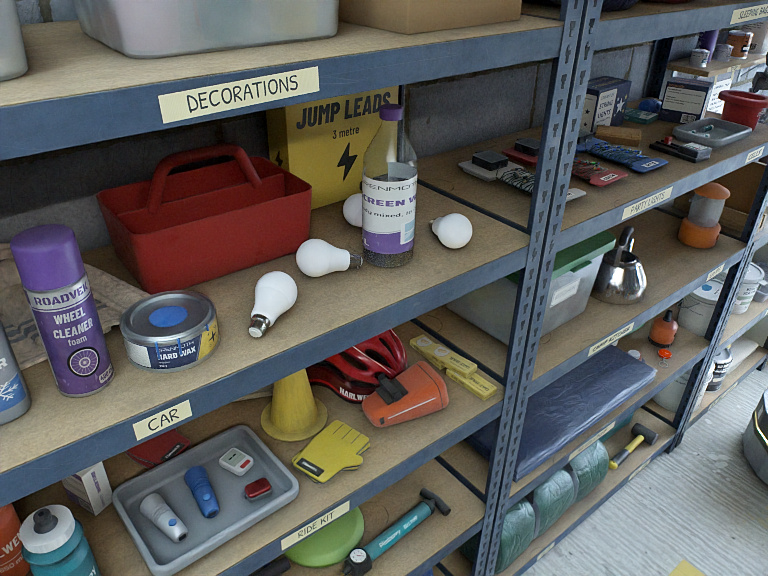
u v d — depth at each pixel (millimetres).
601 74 1757
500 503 1467
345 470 1080
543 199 1020
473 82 1442
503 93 1526
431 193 1247
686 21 1072
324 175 1156
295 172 1110
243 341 811
